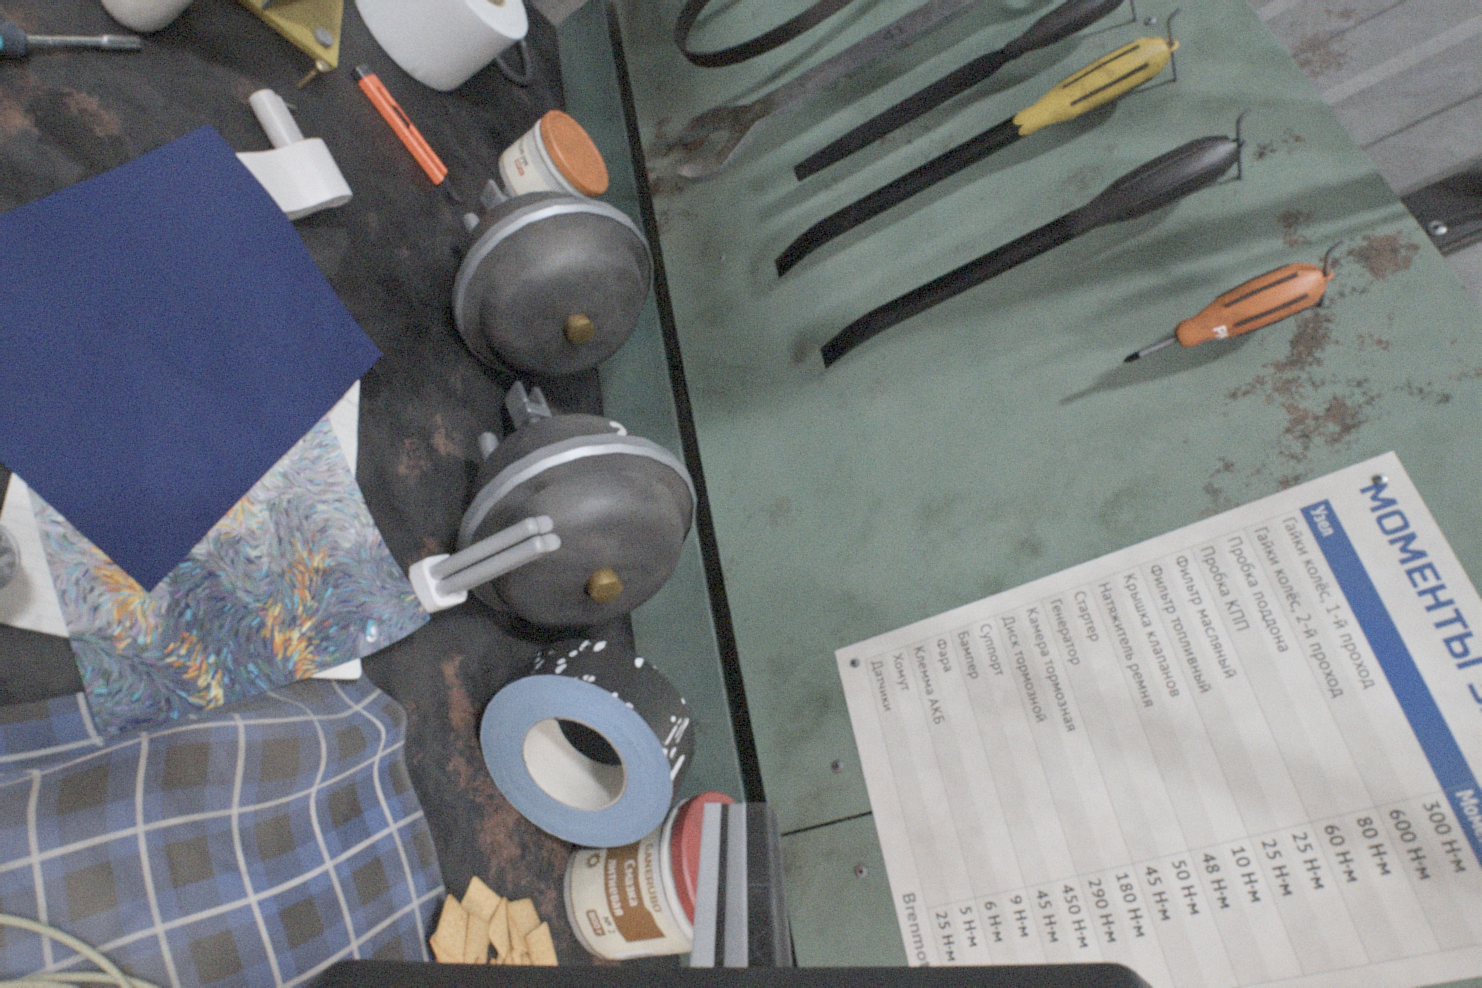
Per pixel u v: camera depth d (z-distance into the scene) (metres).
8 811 0.374
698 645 0.823
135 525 0.486
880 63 0.921
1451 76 0.661
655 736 0.584
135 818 0.424
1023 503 0.686
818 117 0.942
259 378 0.600
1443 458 0.545
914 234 0.825
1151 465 0.643
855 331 0.769
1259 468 0.603
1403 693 0.517
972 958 0.596
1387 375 0.578
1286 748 0.540
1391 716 0.517
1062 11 0.751
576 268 0.753
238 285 0.614
